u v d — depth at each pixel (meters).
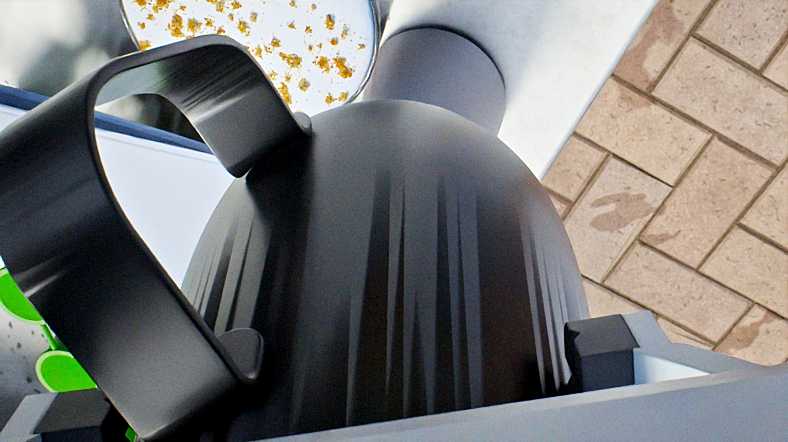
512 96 0.490
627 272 1.763
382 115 0.236
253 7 0.349
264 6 0.348
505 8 0.465
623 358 0.172
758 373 0.138
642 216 1.692
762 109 1.558
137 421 0.163
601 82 0.481
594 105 1.585
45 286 0.152
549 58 0.477
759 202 1.652
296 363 0.171
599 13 0.461
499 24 0.470
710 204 1.665
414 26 0.475
